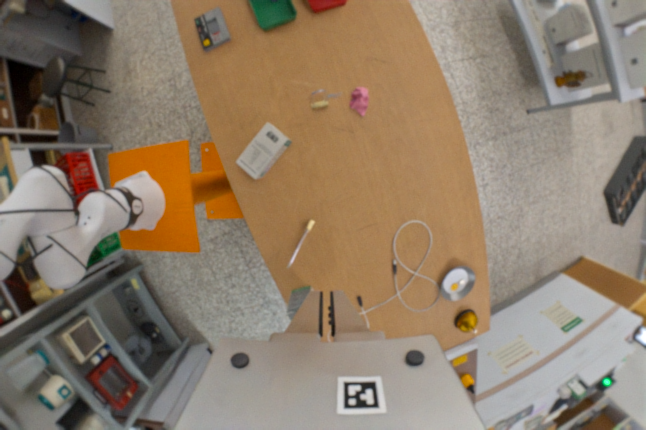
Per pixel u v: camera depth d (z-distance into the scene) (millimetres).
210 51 507
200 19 464
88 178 1212
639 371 1241
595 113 1252
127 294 1490
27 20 671
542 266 1606
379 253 635
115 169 595
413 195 596
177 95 1324
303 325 101
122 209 460
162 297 1695
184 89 1316
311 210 608
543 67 1010
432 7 1157
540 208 1481
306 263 643
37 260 253
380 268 645
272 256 639
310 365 63
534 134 1345
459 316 677
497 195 1465
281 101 544
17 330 700
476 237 622
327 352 68
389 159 575
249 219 615
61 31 952
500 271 1610
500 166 1415
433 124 551
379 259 639
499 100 1302
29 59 841
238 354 64
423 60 510
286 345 71
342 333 91
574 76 868
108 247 1200
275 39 503
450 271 624
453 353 708
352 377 57
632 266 1641
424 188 591
